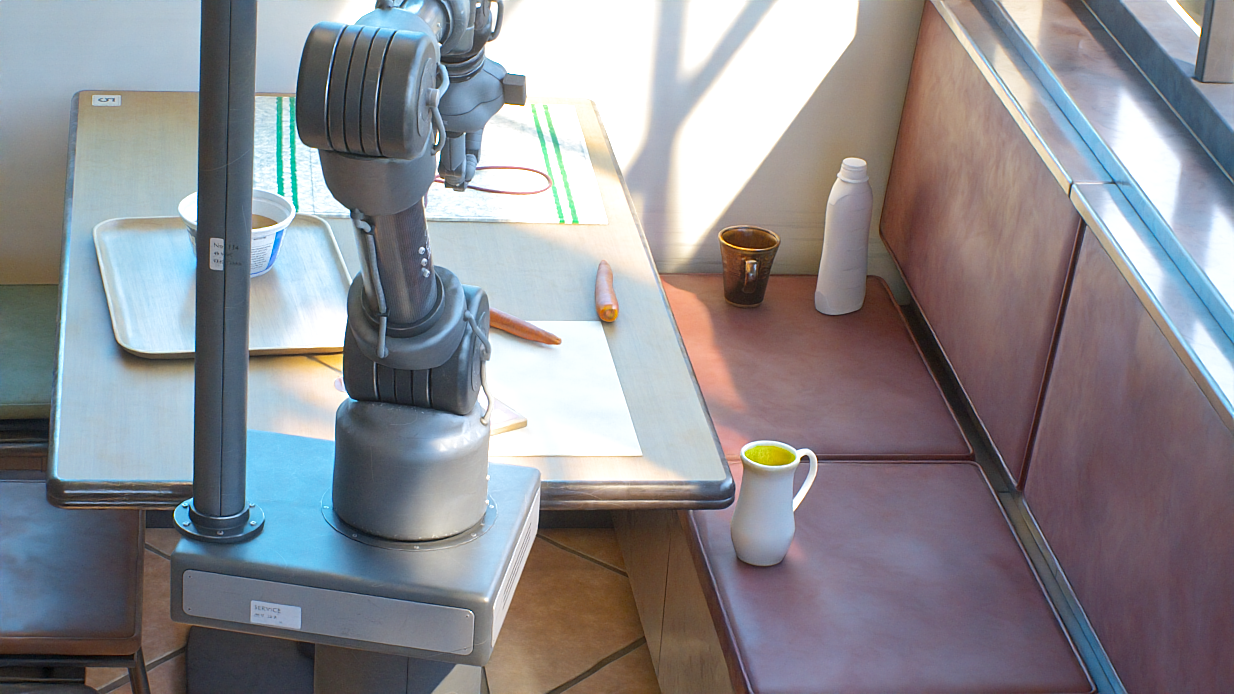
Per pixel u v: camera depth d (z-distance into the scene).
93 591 3.547
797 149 4.556
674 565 4.062
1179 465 3.298
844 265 4.450
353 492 3.004
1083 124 3.809
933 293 4.266
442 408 2.971
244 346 2.928
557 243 3.926
